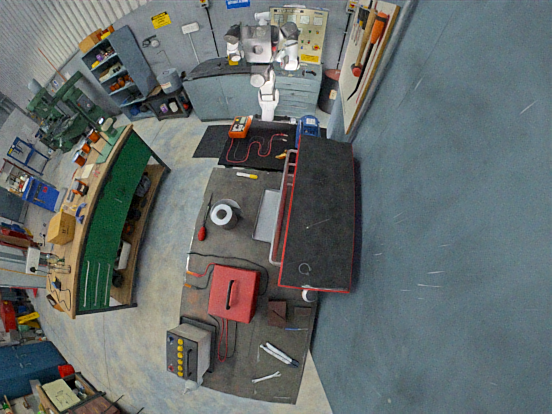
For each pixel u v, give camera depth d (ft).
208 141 6.378
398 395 0.512
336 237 1.518
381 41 0.945
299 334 2.501
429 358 0.464
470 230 0.447
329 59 5.067
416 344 0.590
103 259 3.132
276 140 3.576
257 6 2.985
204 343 2.138
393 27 0.731
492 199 0.337
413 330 0.656
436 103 0.589
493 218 0.332
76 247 2.272
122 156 3.403
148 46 3.797
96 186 2.731
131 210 4.751
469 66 0.276
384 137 1.293
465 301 0.400
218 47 4.735
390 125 1.169
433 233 0.690
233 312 2.151
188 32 3.657
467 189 0.470
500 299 0.242
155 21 2.699
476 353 0.250
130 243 4.686
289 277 1.419
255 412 3.529
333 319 1.980
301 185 1.657
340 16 3.063
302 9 2.629
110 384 3.088
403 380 0.545
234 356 2.365
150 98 5.448
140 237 4.804
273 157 3.439
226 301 2.070
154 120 7.079
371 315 1.148
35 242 4.513
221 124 6.689
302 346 2.436
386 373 0.704
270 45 2.424
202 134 6.537
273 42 2.487
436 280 0.607
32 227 5.048
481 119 0.328
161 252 5.091
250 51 2.581
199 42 4.332
